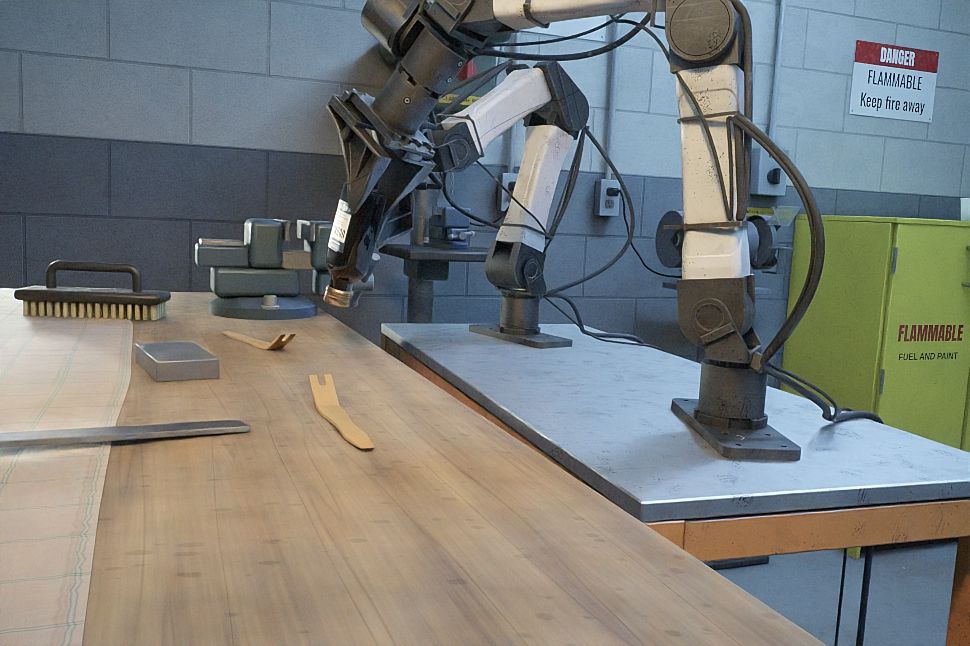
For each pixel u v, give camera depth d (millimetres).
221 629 365
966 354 2897
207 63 2353
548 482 587
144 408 737
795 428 876
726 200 795
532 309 1381
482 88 2140
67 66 2233
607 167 2801
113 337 1088
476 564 445
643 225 2911
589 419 872
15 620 363
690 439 812
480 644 363
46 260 2277
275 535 471
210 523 484
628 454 750
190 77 2343
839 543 692
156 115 2325
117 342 1053
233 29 2365
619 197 2813
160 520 485
